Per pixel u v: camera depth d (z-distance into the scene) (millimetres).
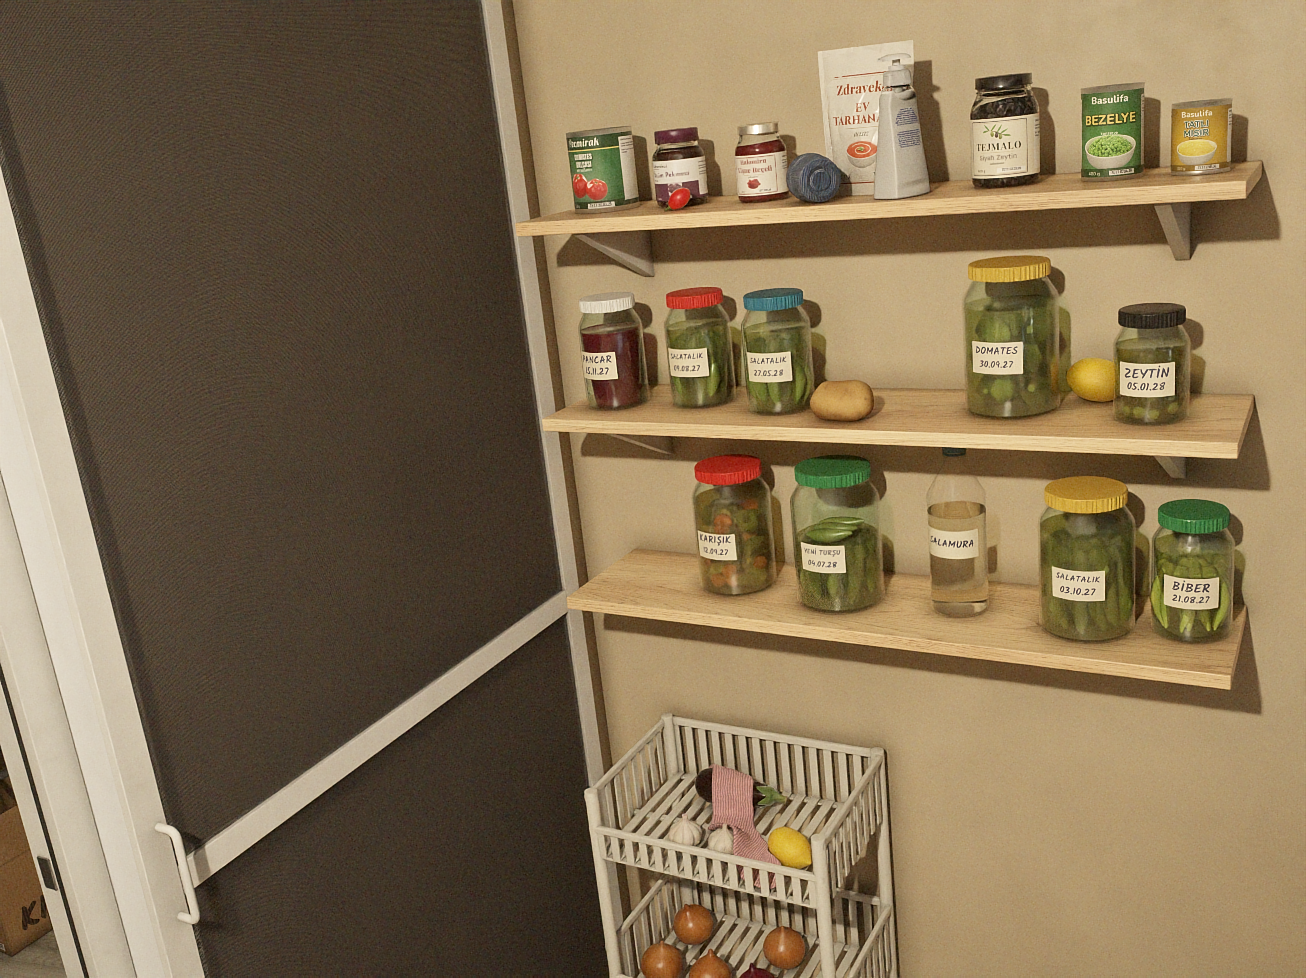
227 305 1496
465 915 2014
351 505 1700
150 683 1428
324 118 1652
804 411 1812
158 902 1445
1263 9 1514
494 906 2083
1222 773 1829
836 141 1692
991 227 1747
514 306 2003
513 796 2072
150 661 1455
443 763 1905
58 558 1319
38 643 1494
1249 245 1599
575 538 2242
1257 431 1663
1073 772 1942
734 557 1931
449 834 1927
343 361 1672
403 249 1764
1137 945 1981
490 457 2008
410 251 1777
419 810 1860
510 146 1960
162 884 1449
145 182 1387
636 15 1903
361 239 1724
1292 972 1872
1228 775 1826
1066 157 1672
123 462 1409
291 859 1636
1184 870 1904
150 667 1456
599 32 1941
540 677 2123
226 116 1511
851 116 1667
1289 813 1800
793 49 1803
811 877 1868
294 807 1626
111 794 1542
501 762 2036
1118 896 1970
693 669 2234
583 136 1832
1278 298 1602
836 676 2095
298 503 1614
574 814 2241
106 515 1394
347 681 1710
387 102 1720
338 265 1654
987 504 1874
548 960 2192
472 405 1960
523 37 2008
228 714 1530
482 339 1974
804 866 1958
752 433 1768
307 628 1639
